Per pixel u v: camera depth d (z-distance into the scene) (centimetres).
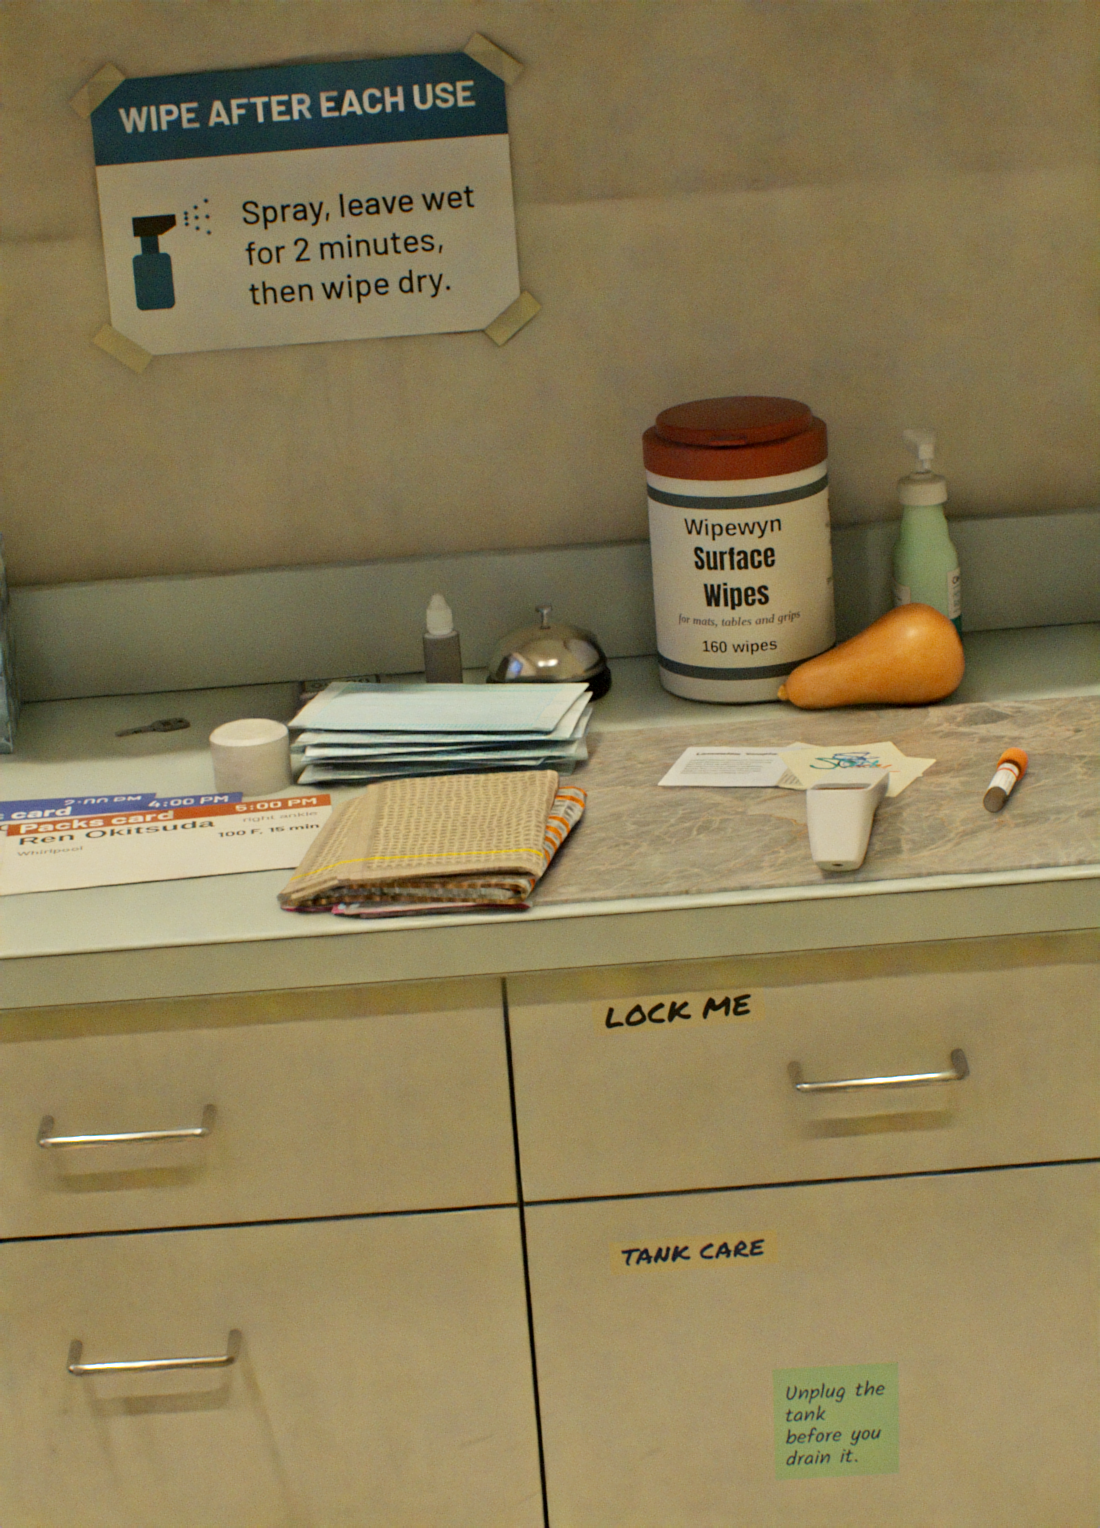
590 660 249.2
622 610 258.1
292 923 212.4
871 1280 221.3
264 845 225.5
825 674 242.4
